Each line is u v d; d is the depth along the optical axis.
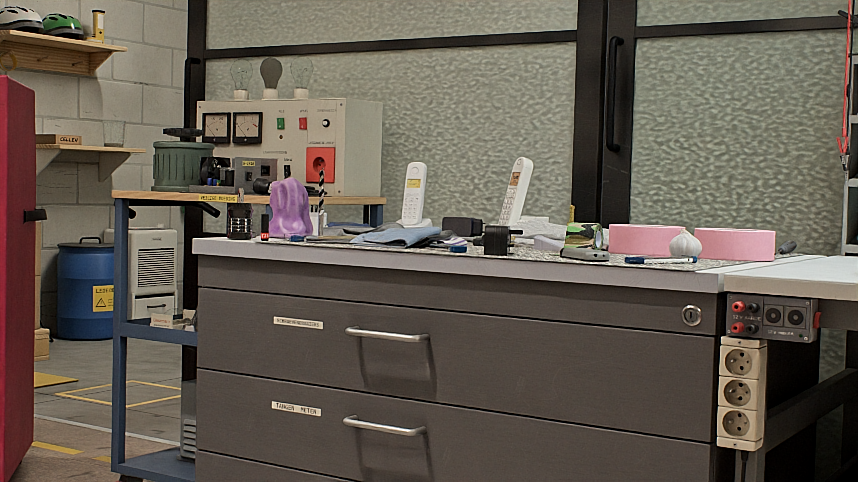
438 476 1.869
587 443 1.724
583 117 2.643
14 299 2.903
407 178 2.556
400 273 1.898
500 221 2.394
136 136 6.361
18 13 5.404
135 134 6.354
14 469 2.951
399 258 1.885
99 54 5.981
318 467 2.002
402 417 1.904
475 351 1.825
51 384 4.513
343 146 2.718
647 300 1.667
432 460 1.874
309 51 3.069
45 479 3.130
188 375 3.338
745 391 1.600
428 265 1.855
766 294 1.584
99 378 4.707
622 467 1.695
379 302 1.923
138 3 6.327
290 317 2.027
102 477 3.167
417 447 1.889
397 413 1.909
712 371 1.618
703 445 1.627
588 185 2.641
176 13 6.573
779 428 1.732
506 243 1.829
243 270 2.083
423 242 1.979
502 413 1.805
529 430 1.777
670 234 1.951
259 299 2.065
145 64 6.391
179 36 6.601
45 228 5.869
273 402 2.053
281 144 2.820
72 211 6.011
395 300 1.905
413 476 1.895
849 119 2.122
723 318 1.641
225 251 2.091
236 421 2.102
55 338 5.817
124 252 2.765
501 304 1.797
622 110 2.591
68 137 5.653
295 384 2.025
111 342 5.732
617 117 2.598
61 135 5.617
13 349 2.901
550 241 2.018
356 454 1.957
